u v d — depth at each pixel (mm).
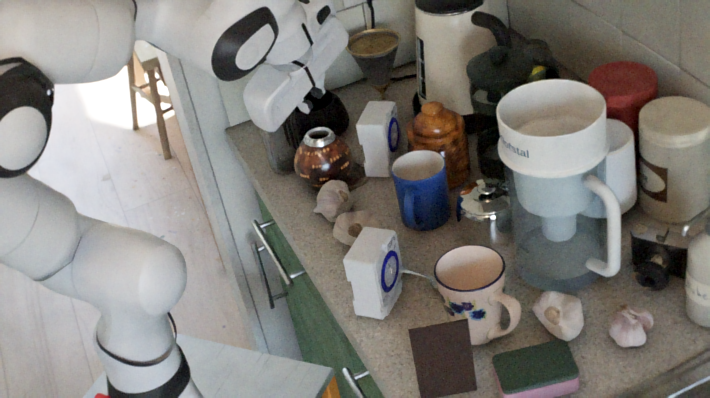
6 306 2993
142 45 2531
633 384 1164
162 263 1219
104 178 3499
